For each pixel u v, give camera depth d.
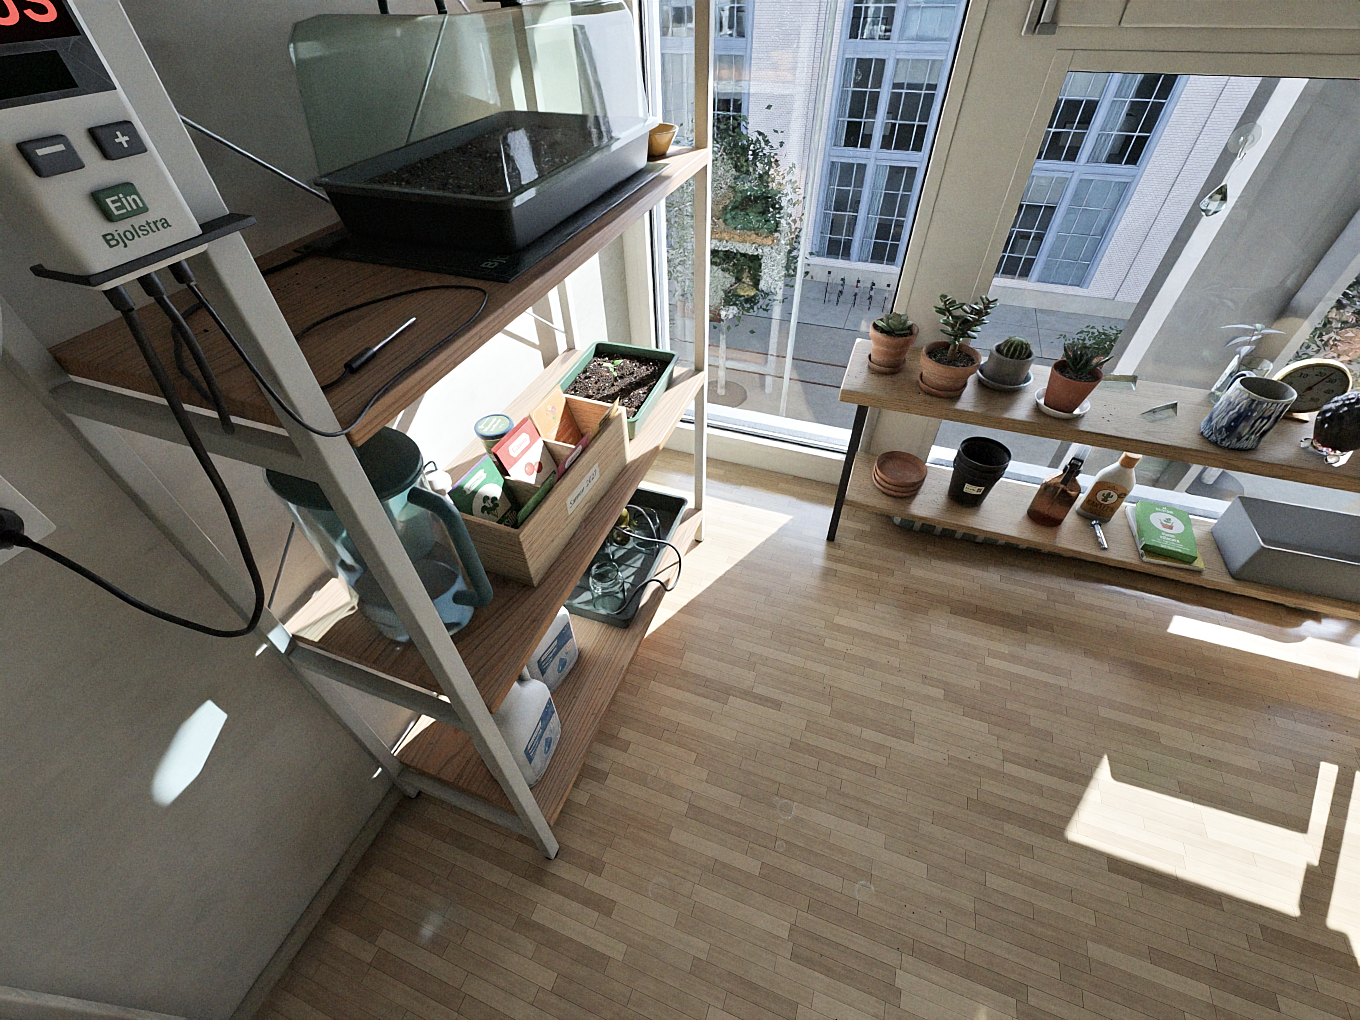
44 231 0.222
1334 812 1.010
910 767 1.079
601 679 1.088
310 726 0.828
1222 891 0.930
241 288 0.300
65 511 0.509
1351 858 0.959
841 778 1.067
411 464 0.561
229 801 0.732
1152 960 0.869
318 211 0.662
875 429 1.485
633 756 1.104
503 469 0.796
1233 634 1.270
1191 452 1.022
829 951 0.884
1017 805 1.028
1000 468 1.263
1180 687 1.183
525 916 0.924
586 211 0.667
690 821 1.020
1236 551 1.196
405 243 0.605
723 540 1.501
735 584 1.397
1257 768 1.065
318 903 0.914
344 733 0.895
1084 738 1.112
